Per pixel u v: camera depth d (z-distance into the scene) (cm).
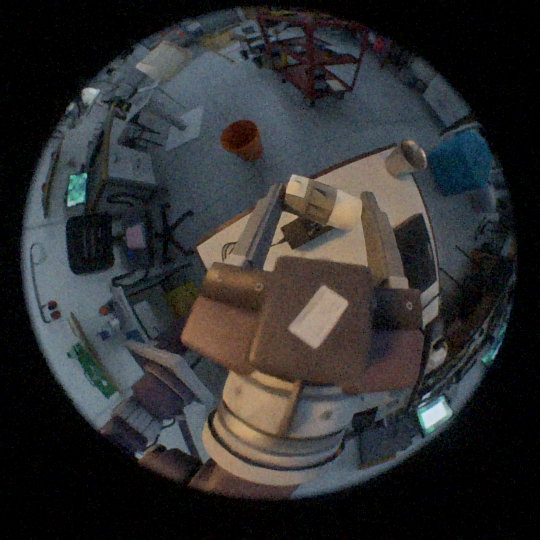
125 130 70.4
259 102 91.6
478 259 51.1
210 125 103.7
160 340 31.6
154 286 124.2
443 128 45.7
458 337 46.5
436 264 24.3
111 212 87.7
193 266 129.4
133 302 94.5
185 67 88.2
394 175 24.0
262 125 96.2
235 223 33.7
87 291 54.9
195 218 121.0
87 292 54.6
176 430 47.7
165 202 125.8
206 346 5.2
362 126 79.5
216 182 112.0
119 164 65.9
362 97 70.4
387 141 76.9
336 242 30.0
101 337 48.6
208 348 5.2
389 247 7.7
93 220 59.3
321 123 86.9
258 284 6.7
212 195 114.5
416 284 24.3
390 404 33.8
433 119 48.1
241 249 9.5
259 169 103.7
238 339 5.3
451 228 72.1
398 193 24.8
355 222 12.3
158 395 13.9
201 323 5.9
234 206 112.4
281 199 13.7
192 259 128.4
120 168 67.0
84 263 53.7
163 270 140.0
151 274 126.4
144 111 115.3
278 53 54.8
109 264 76.3
